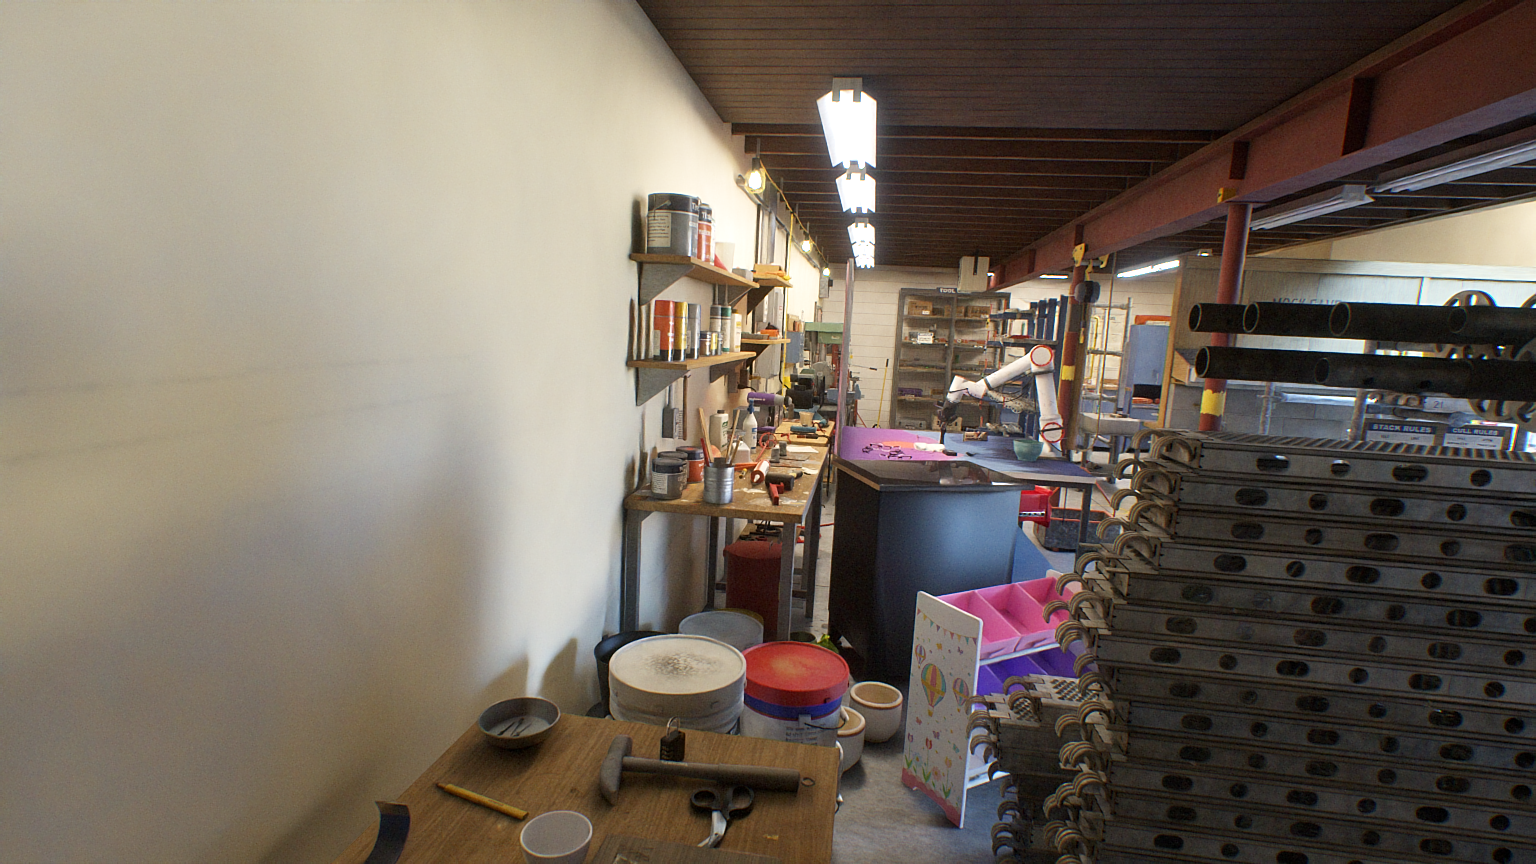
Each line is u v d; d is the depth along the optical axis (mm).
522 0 1613
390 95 1209
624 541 2586
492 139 1531
